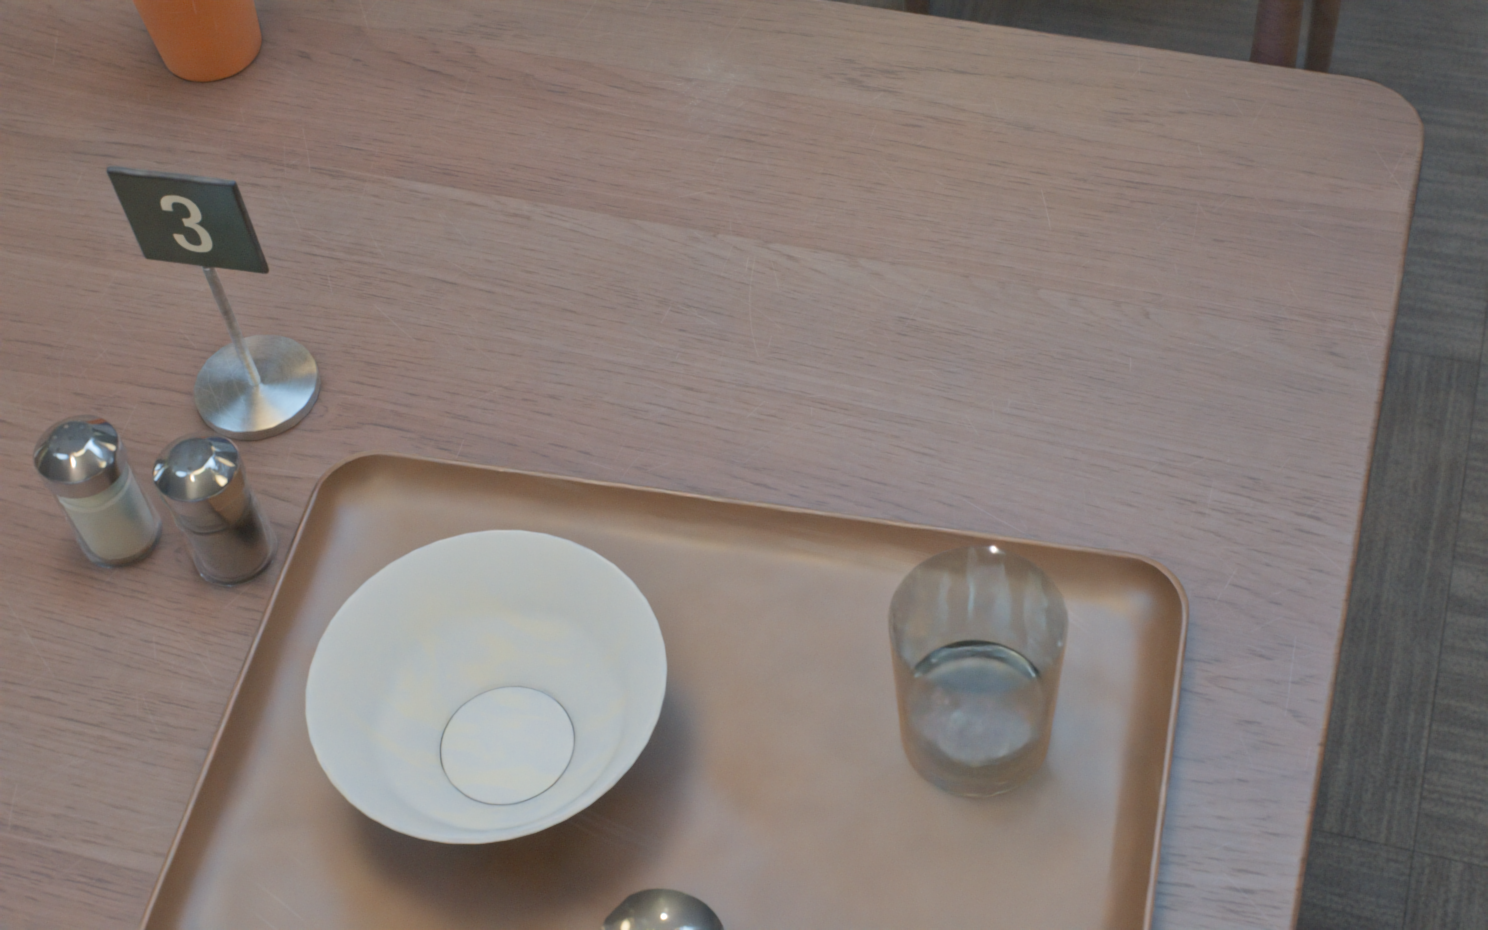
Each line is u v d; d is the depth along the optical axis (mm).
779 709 1015
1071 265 1163
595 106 1256
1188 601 1014
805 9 1290
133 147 1264
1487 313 2055
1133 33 2300
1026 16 2326
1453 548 1910
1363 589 1893
